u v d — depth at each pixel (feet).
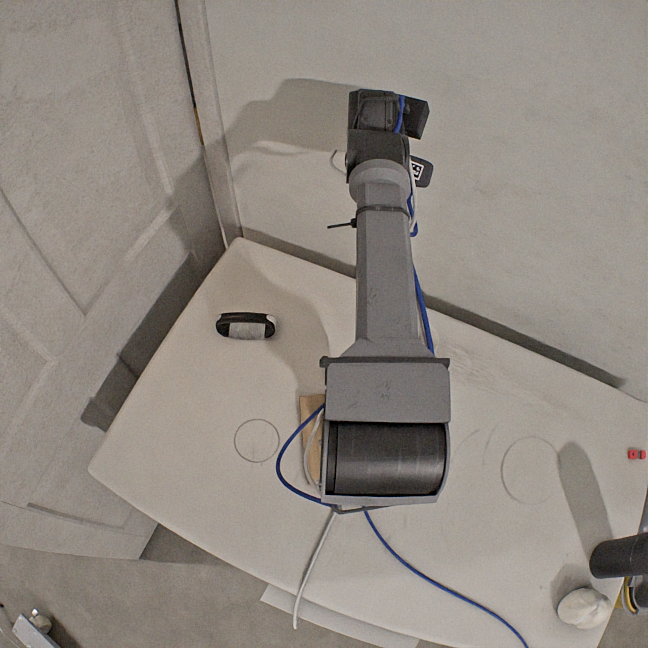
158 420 2.288
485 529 1.984
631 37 1.009
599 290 2.191
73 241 2.013
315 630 3.867
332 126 2.191
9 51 1.076
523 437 2.236
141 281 2.740
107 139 1.921
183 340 2.540
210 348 2.516
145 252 2.658
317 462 2.152
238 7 1.716
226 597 4.046
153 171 2.430
